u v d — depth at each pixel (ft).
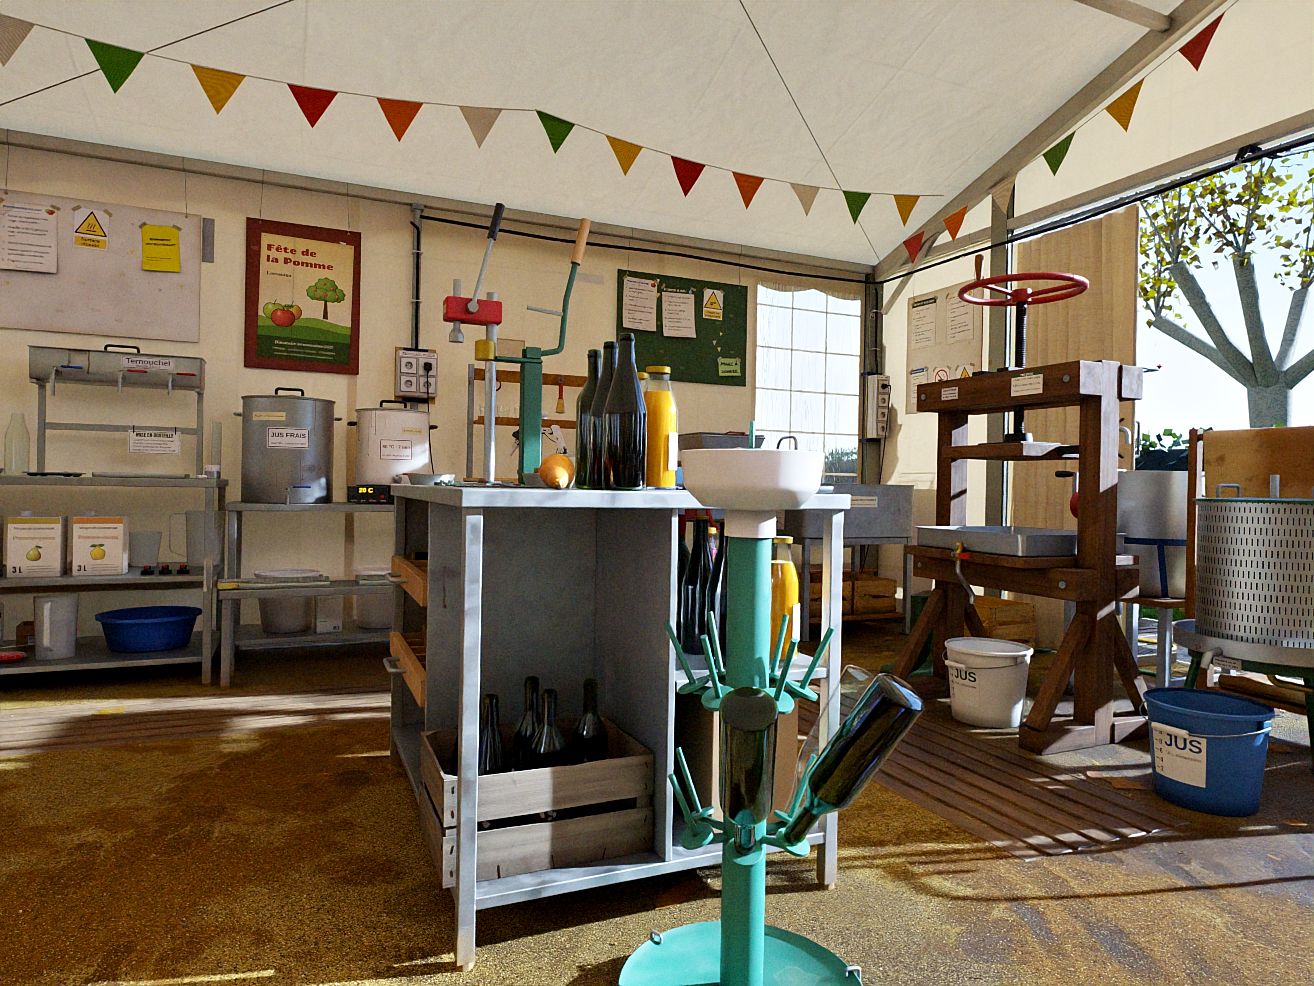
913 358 16.733
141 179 12.232
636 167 13.621
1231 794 6.873
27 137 11.511
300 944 4.748
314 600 11.975
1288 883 5.728
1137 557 9.390
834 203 15.258
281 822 6.424
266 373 12.961
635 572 5.528
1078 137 13.321
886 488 14.993
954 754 8.394
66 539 10.378
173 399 12.434
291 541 13.127
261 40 10.466
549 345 14.839
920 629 10.619
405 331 13.818
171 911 5.081
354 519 13.532
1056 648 13.436
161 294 12.300
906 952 4.784
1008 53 12.120
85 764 7.624
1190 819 6.825
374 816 6.572
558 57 11.219
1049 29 11.778
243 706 9.657
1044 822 6.707
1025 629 13.271
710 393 16.190
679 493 4.988
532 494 4.613
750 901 4.070
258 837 6.149
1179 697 7.721
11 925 4.890
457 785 4.573
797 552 17.062
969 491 15.372
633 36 10.999
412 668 6.196
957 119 13.394
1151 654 12.992
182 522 12.498
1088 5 11.119
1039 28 11.736
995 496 14.557
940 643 10.816
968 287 9.722
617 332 15.295
